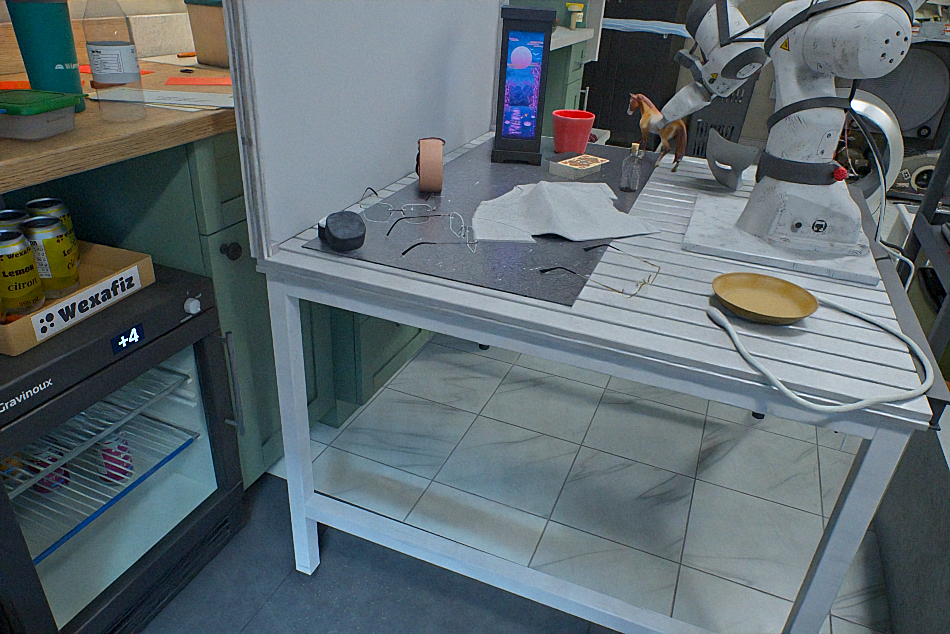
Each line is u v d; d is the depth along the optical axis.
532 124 1.555
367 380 1.738
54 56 0.979
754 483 1.715
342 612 1.313
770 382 0.812
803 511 1.634
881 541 1.507
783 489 1.701
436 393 1.994
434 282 0.996
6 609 0.969
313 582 1.372
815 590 0.923
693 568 1.460
